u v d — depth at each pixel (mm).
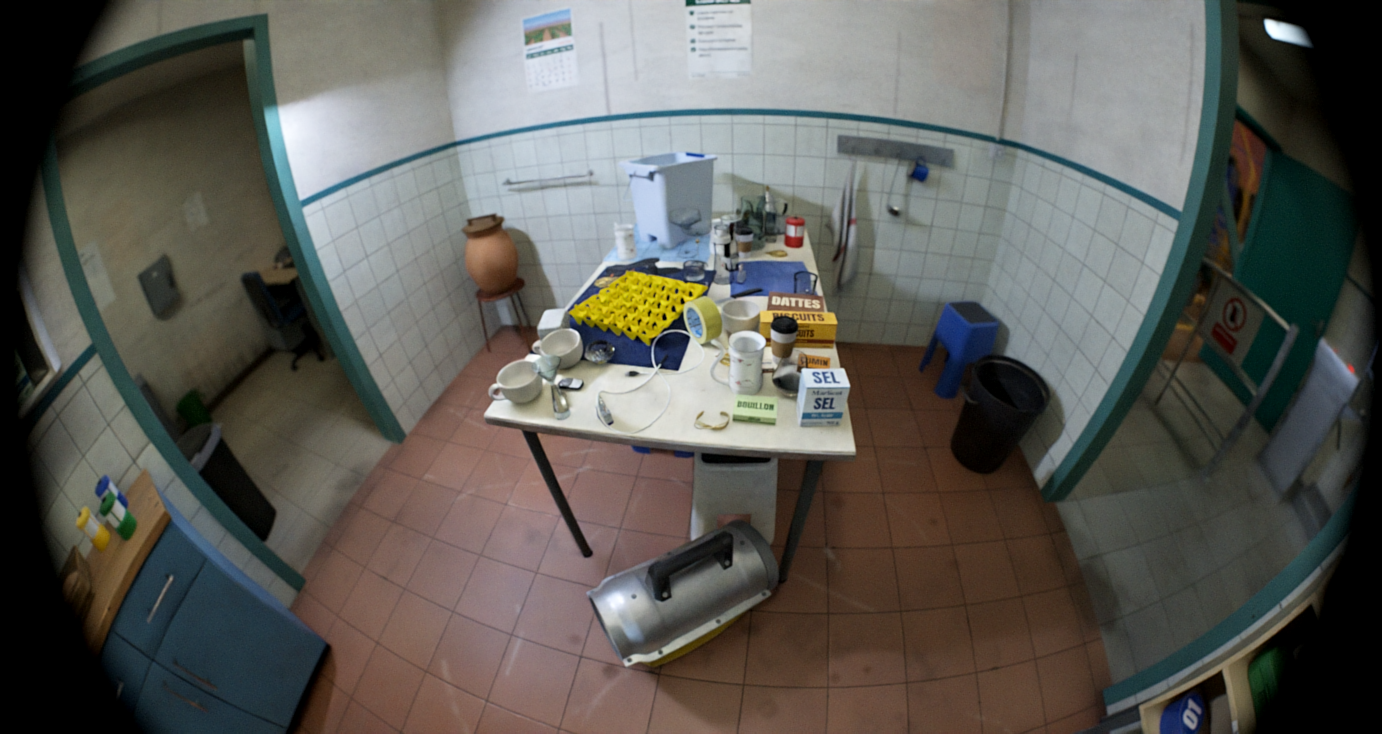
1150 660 524
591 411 846
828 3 1344
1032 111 1322
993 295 1877
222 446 958
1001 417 1257
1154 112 606
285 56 766
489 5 1479
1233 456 989
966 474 1456
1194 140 471
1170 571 751
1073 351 1198
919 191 1755
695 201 1567
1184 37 351
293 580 939
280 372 2249
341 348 1370
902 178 1738
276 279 1984
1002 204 1679
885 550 1238
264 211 2232
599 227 2149
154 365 1212
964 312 1734
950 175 1672
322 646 742
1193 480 1029
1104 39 714
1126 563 890
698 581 902
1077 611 833
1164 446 1276
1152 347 782
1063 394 1245
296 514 1261
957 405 1805
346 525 1276
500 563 1242
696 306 980
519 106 1805
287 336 2399
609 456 1684
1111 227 941
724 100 1689
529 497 1498
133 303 986
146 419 437
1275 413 863
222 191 1725
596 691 892
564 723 797
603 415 792
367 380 1505
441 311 2028
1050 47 1048
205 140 1401
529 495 1507
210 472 843
